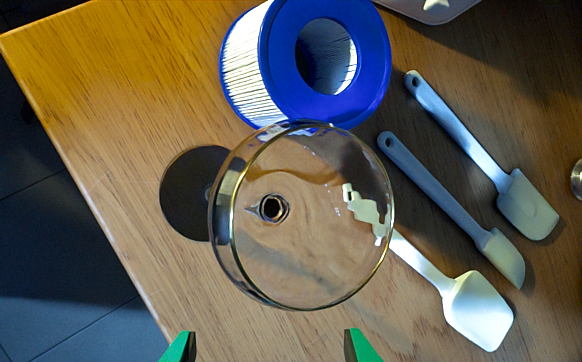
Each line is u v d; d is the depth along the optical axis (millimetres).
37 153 1054
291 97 371
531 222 591
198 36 420
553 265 625
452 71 537
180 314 429
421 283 538
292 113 372
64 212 1083
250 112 417
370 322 513
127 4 395
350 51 407
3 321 1047
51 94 376
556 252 625
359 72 395
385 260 516
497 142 571
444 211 545
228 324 448
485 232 559
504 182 569
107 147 396
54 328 1090
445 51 531
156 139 411
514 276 579
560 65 607
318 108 382
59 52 377
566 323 642
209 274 438
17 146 1038
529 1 578
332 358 497
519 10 573
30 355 1073
